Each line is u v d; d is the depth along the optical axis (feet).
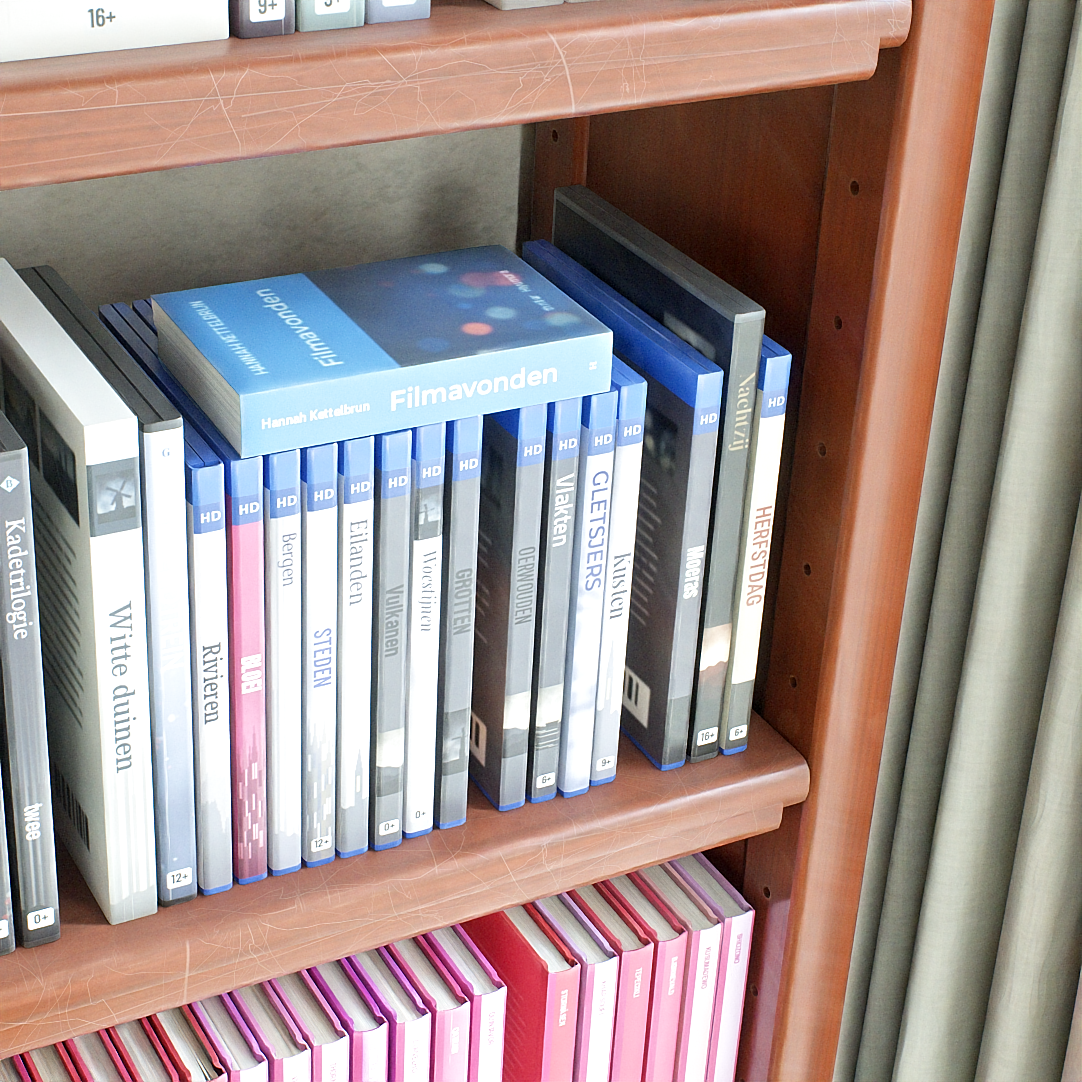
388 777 2.684
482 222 3.371
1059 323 2.945
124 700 2.452
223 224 3.167
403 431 2.469
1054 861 3.158
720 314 2.644
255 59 2.125
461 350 2.479
